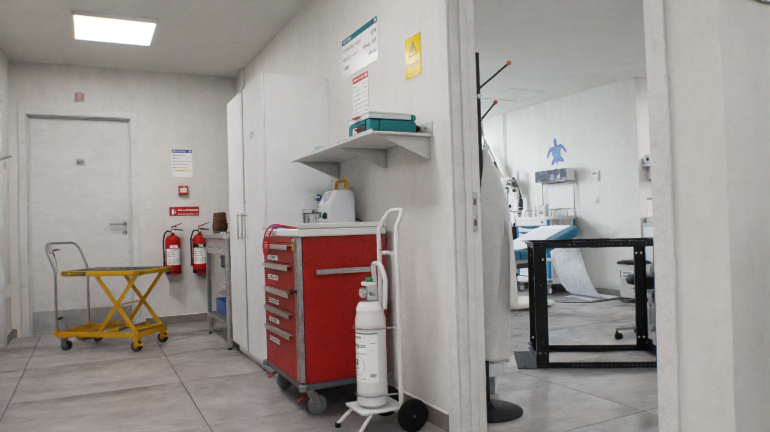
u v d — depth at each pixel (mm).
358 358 2648
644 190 6690
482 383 2570
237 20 4510
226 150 6180
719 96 1458
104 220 5700
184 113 5997
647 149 6734
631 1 4330
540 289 3674
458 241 2534
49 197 5489
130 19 4323
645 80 6757
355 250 2974
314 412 2900
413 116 2689
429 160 2722
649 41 1623
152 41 4822
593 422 2664
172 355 4377
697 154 1517
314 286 2870
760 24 1537
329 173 3660
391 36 3036
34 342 5014
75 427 2782
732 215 1453
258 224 3743
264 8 4282
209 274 5276
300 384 2860
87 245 5625
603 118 7095
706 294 1501
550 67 6185
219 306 5140
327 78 3841
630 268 6394
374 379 2618
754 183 1500
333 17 3742
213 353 4416
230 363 4072
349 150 3006
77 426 2797
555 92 7413
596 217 7226
